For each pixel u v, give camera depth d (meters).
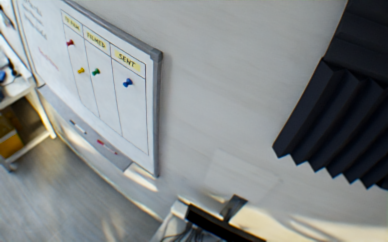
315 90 0.384
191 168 0.731
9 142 1.281
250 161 0.570
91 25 0.671
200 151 0.659
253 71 0.466
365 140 0.360
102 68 0.727
